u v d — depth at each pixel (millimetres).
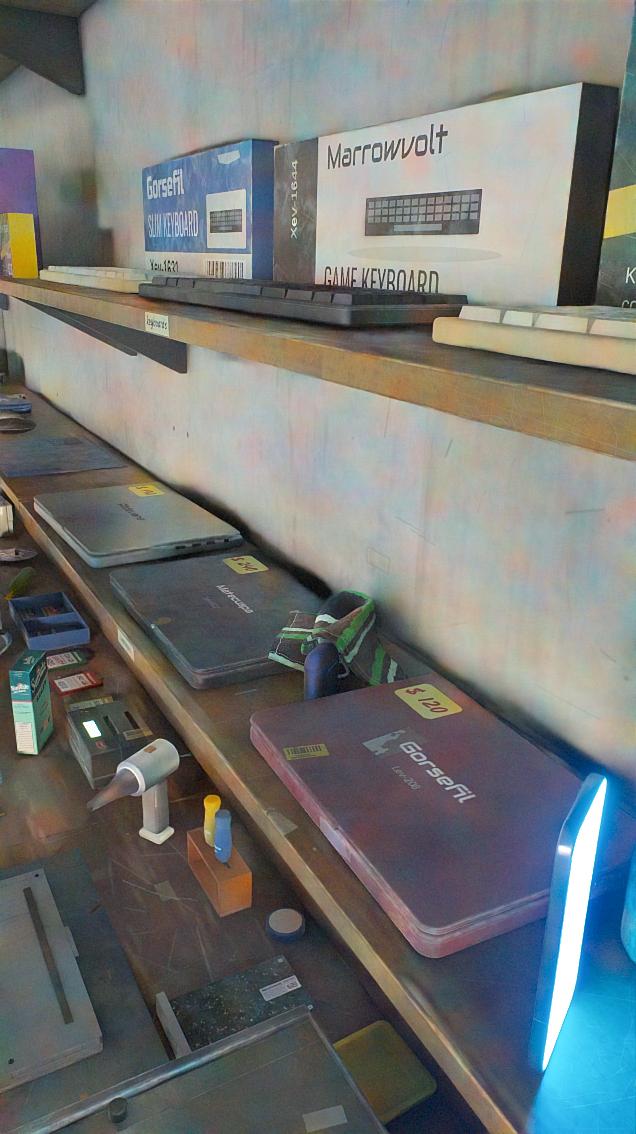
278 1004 1064
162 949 1180
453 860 580
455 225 707
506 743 723
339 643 830
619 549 671
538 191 623
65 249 2038
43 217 2184
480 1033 483
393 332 582
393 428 925
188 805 1487
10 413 2091
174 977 1135
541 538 747
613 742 706
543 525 742
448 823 618
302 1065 809
